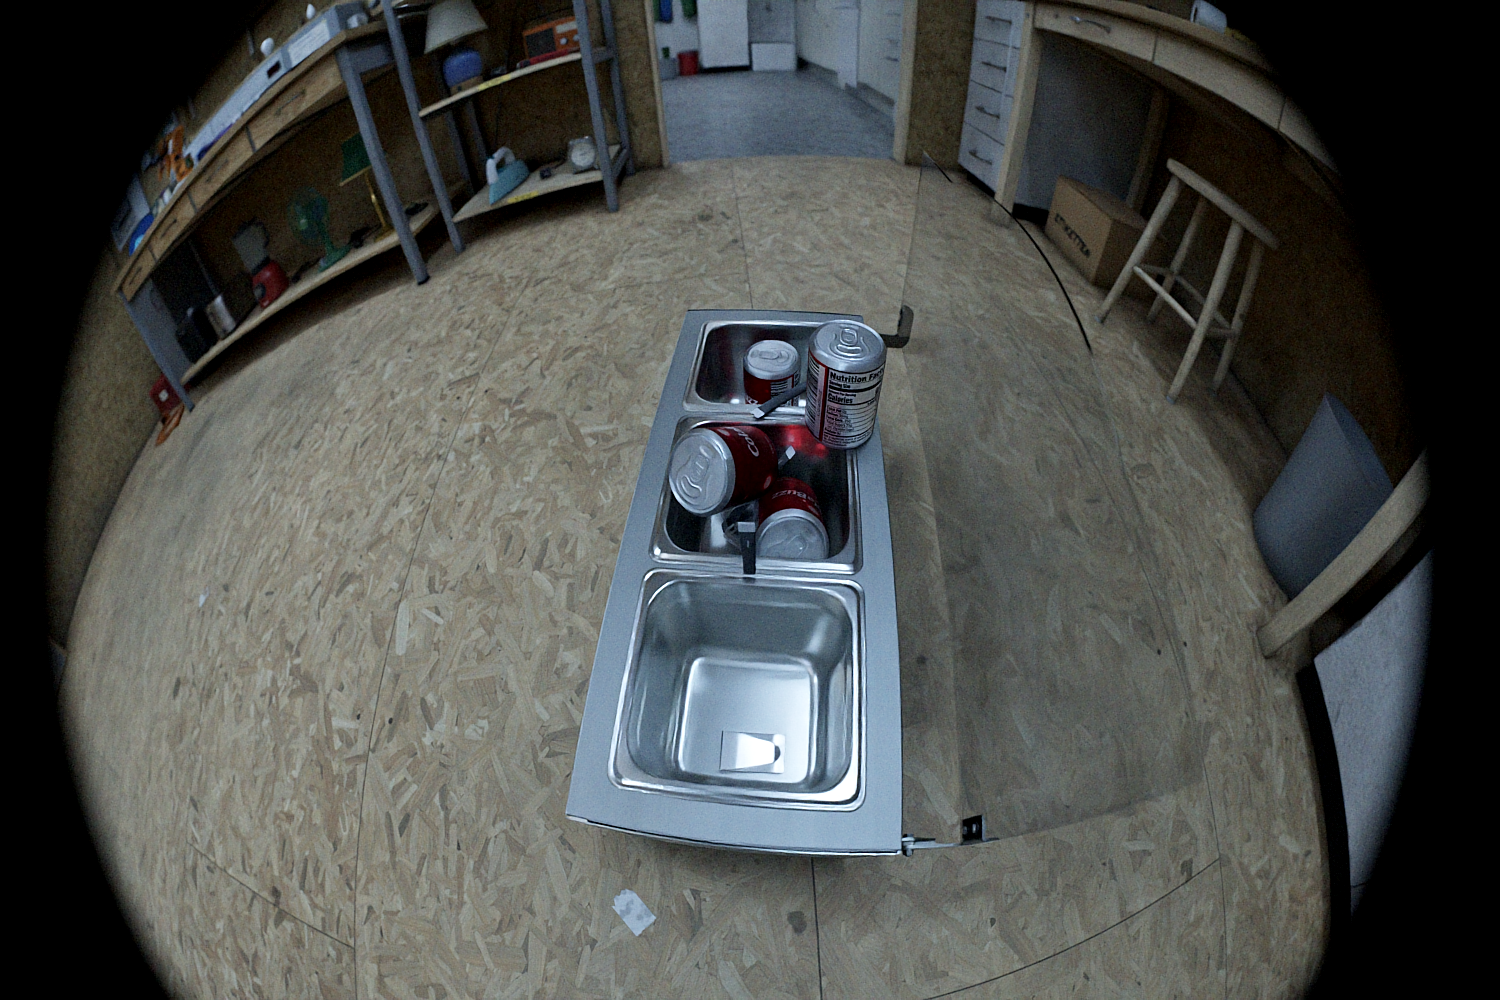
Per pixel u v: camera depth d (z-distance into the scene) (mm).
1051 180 1124
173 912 273
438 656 568
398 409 864
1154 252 888
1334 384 467
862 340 369
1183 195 844
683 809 286
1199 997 246
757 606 383
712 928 405
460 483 727
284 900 367
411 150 1253
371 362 1002
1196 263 901
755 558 359
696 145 1737
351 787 469
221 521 767
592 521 666
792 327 537
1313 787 323
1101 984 309
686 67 3764
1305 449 421
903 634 557
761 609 386
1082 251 1040
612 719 318
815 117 2070
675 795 289
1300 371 588
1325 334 458
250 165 782
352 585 635
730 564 374
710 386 551
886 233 1128
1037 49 717
